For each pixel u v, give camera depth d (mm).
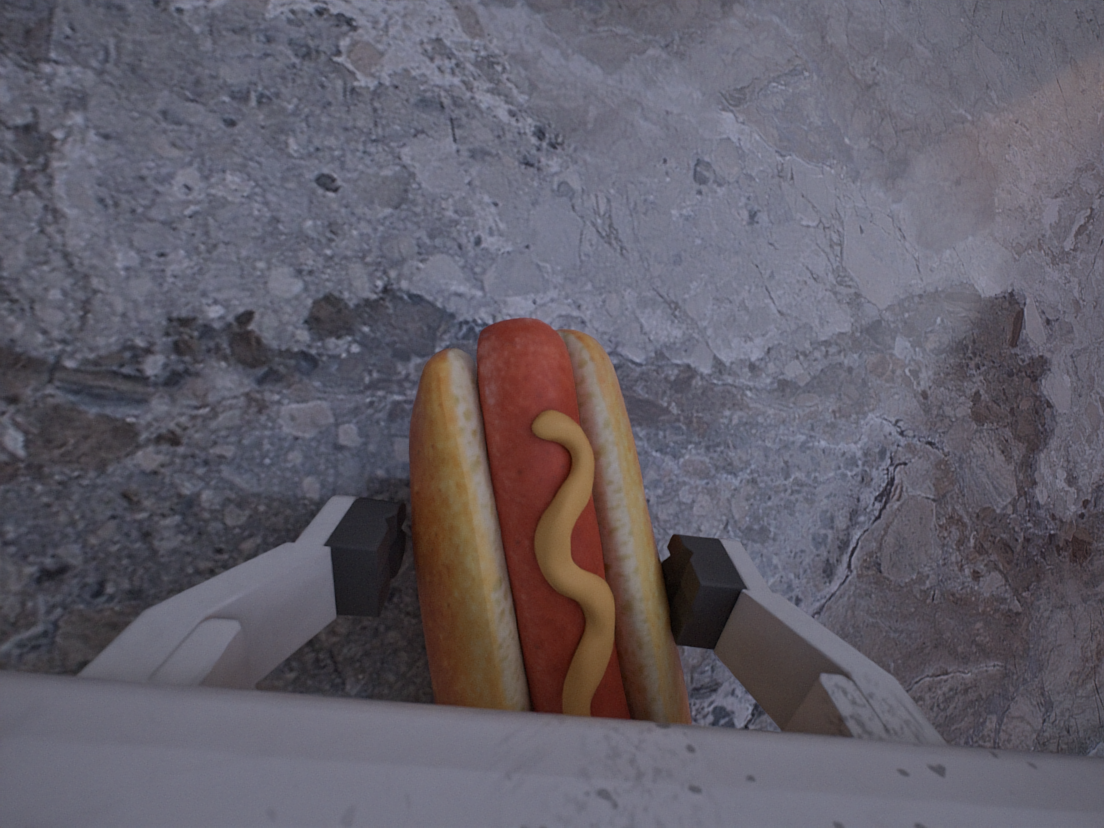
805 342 154
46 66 96
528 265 126
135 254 99
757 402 147
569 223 130
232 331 104
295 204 109
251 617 65
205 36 105
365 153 115
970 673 169
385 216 115
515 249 125
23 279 94
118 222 99
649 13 141
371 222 114
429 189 119
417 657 113
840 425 156
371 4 117
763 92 153
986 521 176
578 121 132
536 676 79
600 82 135
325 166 112
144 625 55
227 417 103
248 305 105
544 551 71
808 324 154
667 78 142
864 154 166
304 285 109
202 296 103
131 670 50
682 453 137
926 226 174
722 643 85
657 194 139
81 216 97
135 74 101
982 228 183
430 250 118
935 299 173
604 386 84
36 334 94
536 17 130
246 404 104
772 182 153
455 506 75
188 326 102
